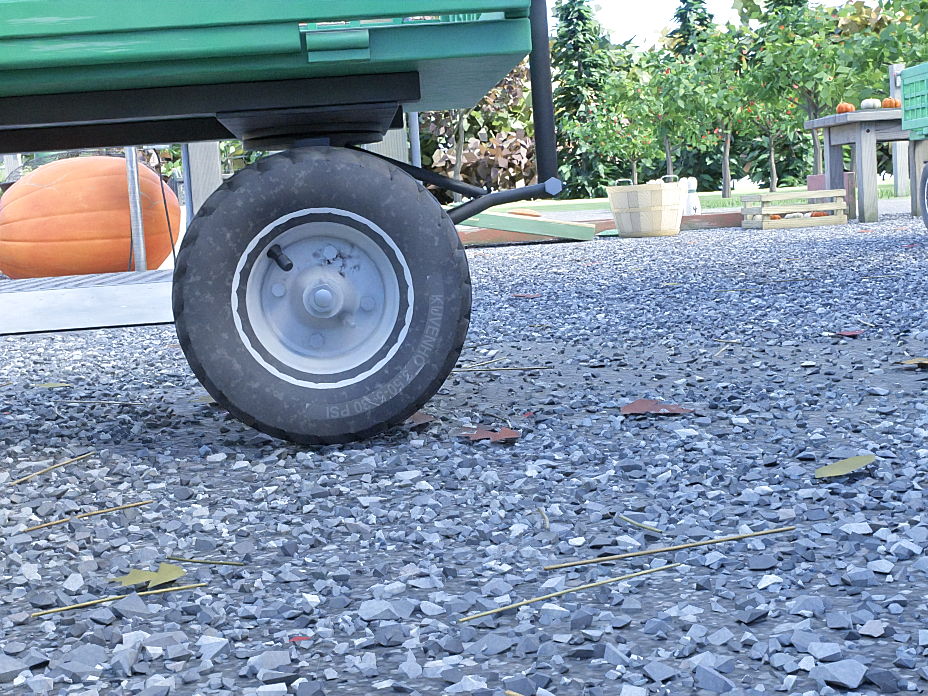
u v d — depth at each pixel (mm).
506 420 1297
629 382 1548
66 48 1139
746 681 591
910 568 748
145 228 4533
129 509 1008
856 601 694
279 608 733
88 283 3447
